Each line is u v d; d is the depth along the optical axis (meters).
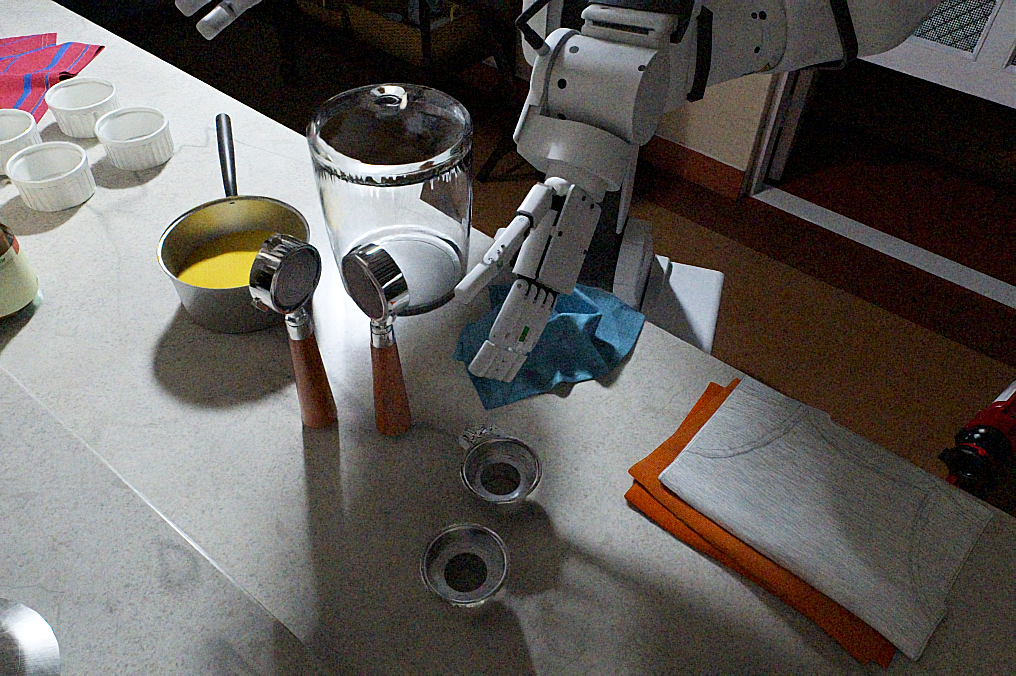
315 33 2.682
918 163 2.711
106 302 0.887
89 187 1.010
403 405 0.746
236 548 0.686
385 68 2.552
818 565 0.663
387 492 0.726
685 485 0.716
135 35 3.217
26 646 0.565
